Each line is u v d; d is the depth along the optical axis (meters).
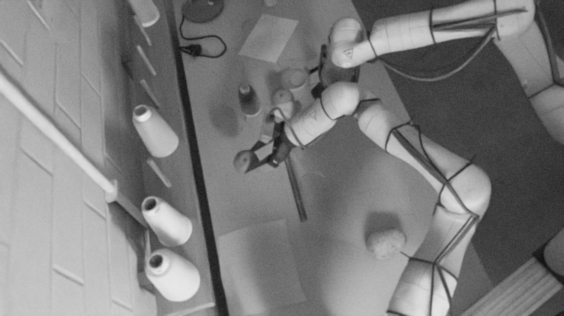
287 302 1.175
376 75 1.499
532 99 0.873
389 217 1.250
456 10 0.865
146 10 1.063
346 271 1.194
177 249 0.793
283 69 1.571
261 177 1.371
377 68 1.513
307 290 1.184
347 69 1.054
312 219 1.280
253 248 1.262
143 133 0.837
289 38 1.639
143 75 1.013
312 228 1.267
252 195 1.346
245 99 1.421
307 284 1.192
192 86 1.593
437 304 0.754
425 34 0.900
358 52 0.952
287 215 1.297
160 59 1.030
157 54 1.040
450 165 0.820
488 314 1.062
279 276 1.212
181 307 0.741
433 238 0.840
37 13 0.700
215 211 1.337
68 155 0.653
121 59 1.075
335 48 0.967
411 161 0.862
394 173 1.313
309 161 1.375
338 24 0.975
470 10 0.852
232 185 1.372
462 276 1.144
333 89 0.970
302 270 1.212
